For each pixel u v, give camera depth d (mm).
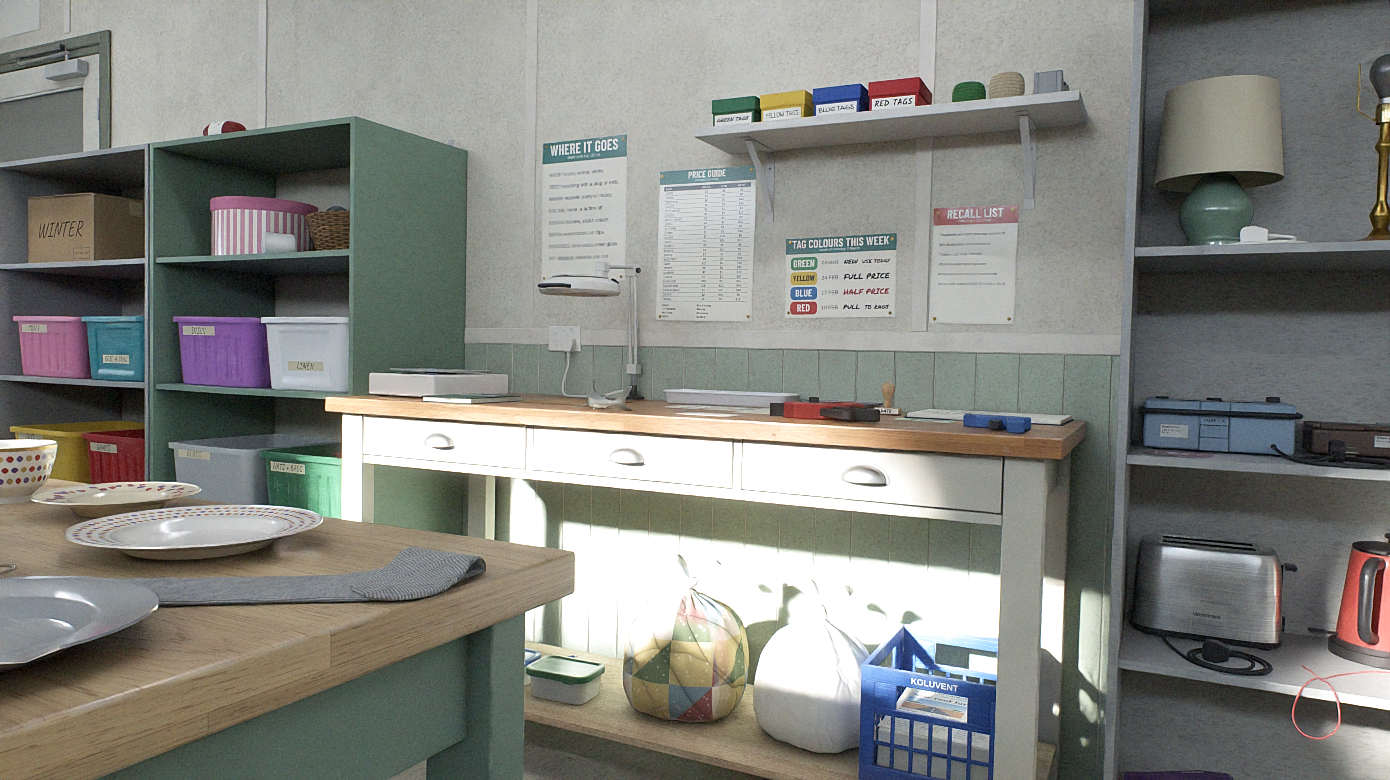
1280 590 1833
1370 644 1755
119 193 3714
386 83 3083
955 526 2273
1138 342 2075
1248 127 1769
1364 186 1882
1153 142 2052
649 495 2662
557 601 2814
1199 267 1901
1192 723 2045
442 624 648
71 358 3220
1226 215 1819
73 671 478
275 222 2898
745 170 2504
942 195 2272
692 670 2150
